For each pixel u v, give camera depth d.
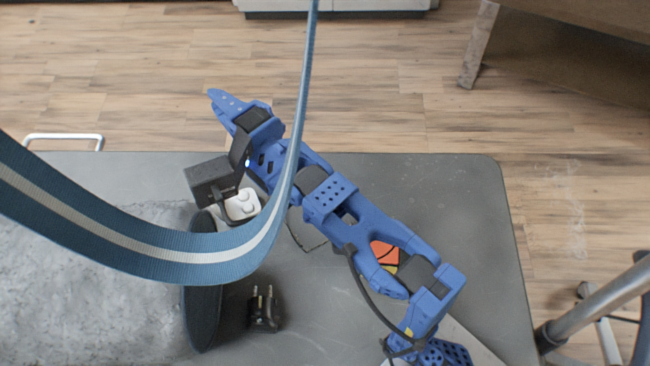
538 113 1.792
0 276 0.500
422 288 0.399
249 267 0.340
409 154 0.791
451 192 0.750
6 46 2.096
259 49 2.029
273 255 0.703
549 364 1.230
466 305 0.654
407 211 0.734
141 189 0.773
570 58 1.713
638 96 1.609
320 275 0.684
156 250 0.370
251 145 0.466
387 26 2.077
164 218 0.529
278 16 2.108
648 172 1.638
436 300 0.393
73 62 2.027
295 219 0.734
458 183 0.758
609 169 1.650
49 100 1.915
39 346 0.510
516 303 0.653
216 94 0.508
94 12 2.198
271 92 1.896
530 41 1.767
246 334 0.644
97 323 0.498
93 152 0.817
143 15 2.174
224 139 1.779
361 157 0.791
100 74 1.983
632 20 1.402
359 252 0.424
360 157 0.791
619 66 1.684
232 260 0.364
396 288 0.406
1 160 0.273
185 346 0.526
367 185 0.762
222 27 2.112
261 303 0.627
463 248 0.699
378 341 0.571
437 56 1.969
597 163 1.664
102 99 1.908
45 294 0.493
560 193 1.606
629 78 1.653
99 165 0.802
